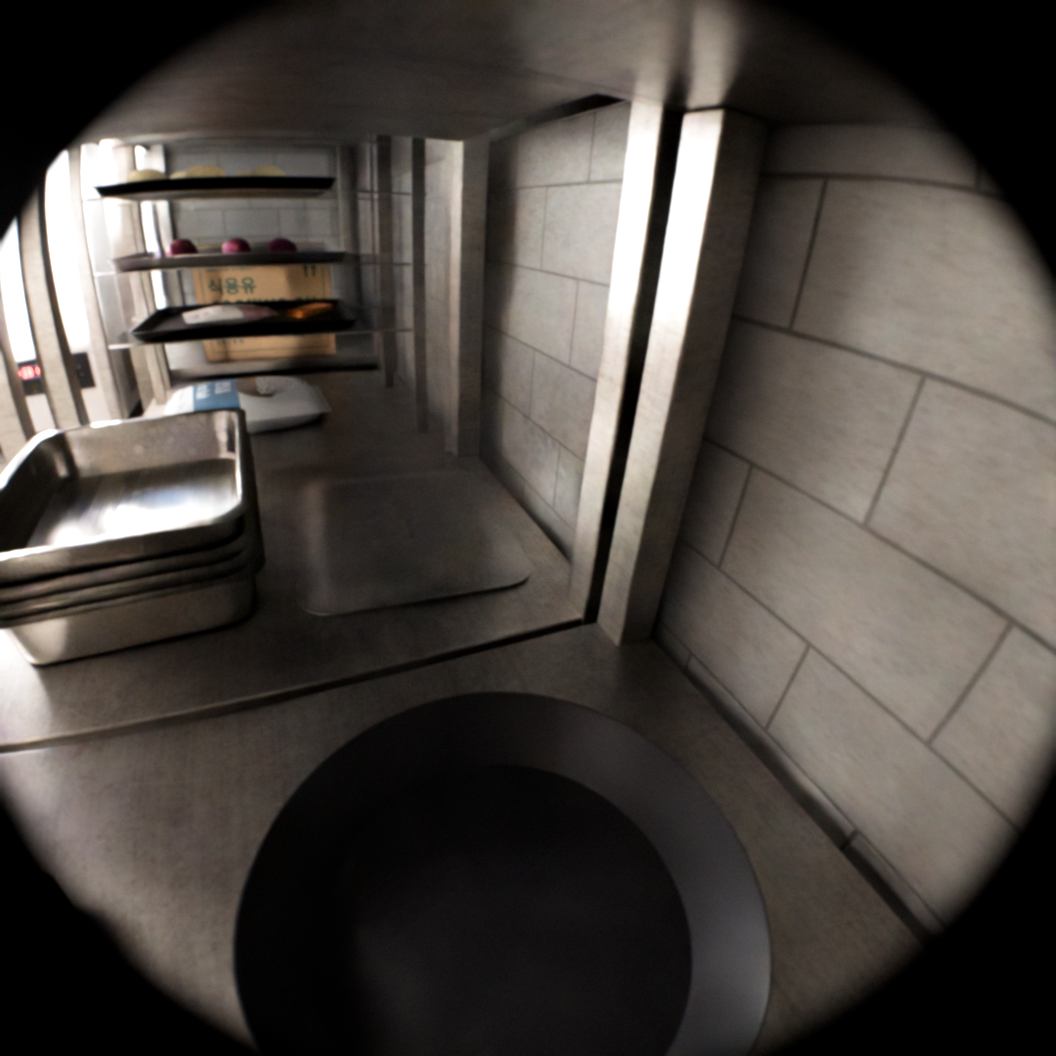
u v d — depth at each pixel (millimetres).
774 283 341
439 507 707
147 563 412
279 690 431
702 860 294
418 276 918
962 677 262
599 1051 221
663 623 525
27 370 1163
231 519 424
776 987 250
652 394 388
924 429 267
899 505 288
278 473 787
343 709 408
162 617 448
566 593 575
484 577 579
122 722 383
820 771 364
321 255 859
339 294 2048
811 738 370
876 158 256
